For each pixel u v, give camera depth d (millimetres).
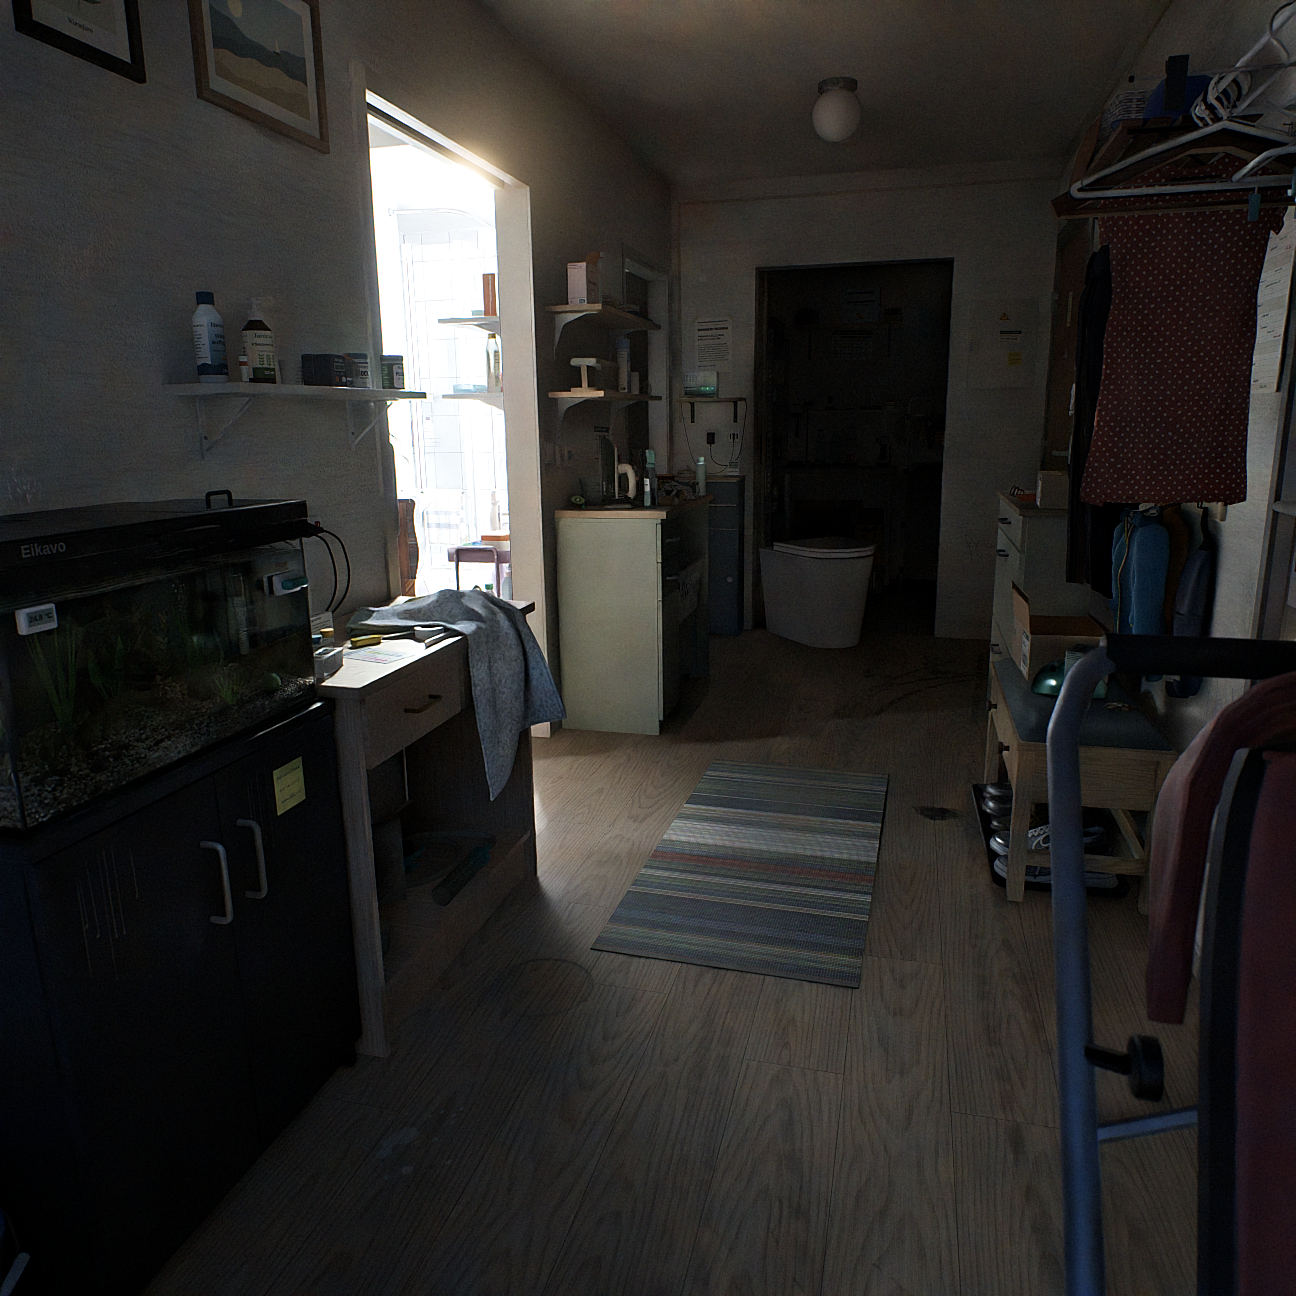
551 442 3630
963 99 3855
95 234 1586
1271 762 576
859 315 6892
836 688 4397
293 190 2085
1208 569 2118
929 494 7186
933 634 5463
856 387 7152
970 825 2901
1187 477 1665
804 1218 1479
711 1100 1742
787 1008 2012
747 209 5153
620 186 4357
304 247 2132
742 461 5459
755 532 5646
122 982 1250
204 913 1396
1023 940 2258
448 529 5594
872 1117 1692
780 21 3076
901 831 2867
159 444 1746
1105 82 3668
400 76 2487
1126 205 1591
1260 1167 545
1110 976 2107
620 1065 1841
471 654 2108
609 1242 1441
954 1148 1617
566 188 3694
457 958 2218
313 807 1649
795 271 7083
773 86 3681
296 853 1608
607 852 2756
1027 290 4890
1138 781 2307
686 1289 1360
